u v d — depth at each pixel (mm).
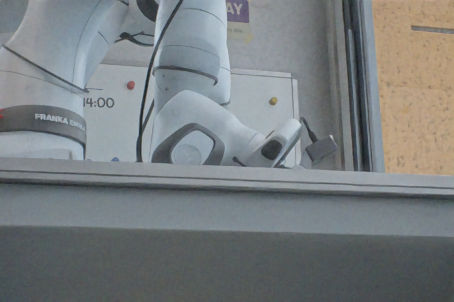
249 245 1112
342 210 924
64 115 1220
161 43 1535
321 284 1338
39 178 859
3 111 1210
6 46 1246
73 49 1255
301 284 1334
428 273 1289
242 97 3429
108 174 873
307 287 1355
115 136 3270
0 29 1338
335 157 3461
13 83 1225
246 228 898
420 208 942
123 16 1881
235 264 1204
